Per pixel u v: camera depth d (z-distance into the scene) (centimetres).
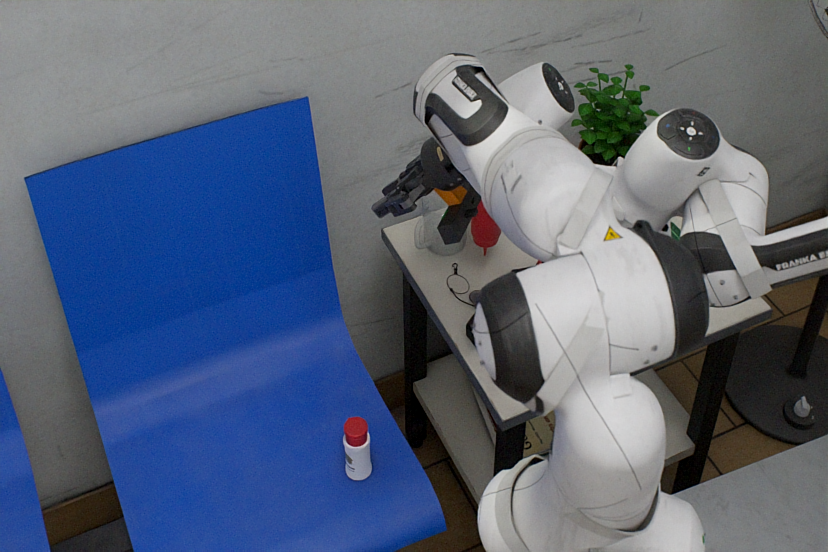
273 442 171.2
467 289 179.3
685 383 235.9
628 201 125.7
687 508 116.2
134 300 170.2
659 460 96.0
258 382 179.9
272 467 167.5
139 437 172.1
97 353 170.8
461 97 117.6
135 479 165.9
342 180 187.8
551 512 107.9
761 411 227.5
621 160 131.1
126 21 152.2
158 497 163.6
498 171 106.0
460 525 210.5
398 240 188.1
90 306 167.0
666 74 209.3
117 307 169.3
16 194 160.5
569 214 96.1
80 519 207.1
